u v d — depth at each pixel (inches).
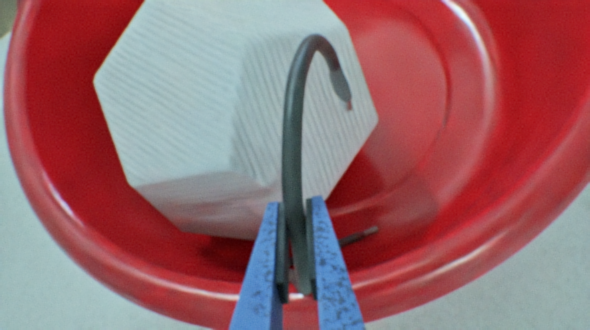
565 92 9.31
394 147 13.96
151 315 14.07
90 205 10.53
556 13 10.95
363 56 15.38
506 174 10.39
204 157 8.53
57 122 11.91
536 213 7.38
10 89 11.21
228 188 9.20
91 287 14.90
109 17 14.57
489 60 14.22
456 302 12.15
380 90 14.77
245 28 8.48
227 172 8.54
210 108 8.46
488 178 12.47
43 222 9.70
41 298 15.20
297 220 4.75
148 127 9.14
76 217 9.57
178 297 8.26
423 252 7.58
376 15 15.84
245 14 9.05
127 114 9.40
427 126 13.95
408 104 14.36
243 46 8.18
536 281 11.87
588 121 7.62
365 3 16.13
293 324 7.79
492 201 8.19
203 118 8.52
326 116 9.57
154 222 12.44
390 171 13.72
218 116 8.37
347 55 9.63
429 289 7.45
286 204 4.69
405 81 14.67
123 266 8.74
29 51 11.89
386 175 13.71
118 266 8.76
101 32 14.35
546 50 11.39
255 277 4.00
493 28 14.29
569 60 9.81
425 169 13.57
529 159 8.88
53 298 15.10
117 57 9.51
